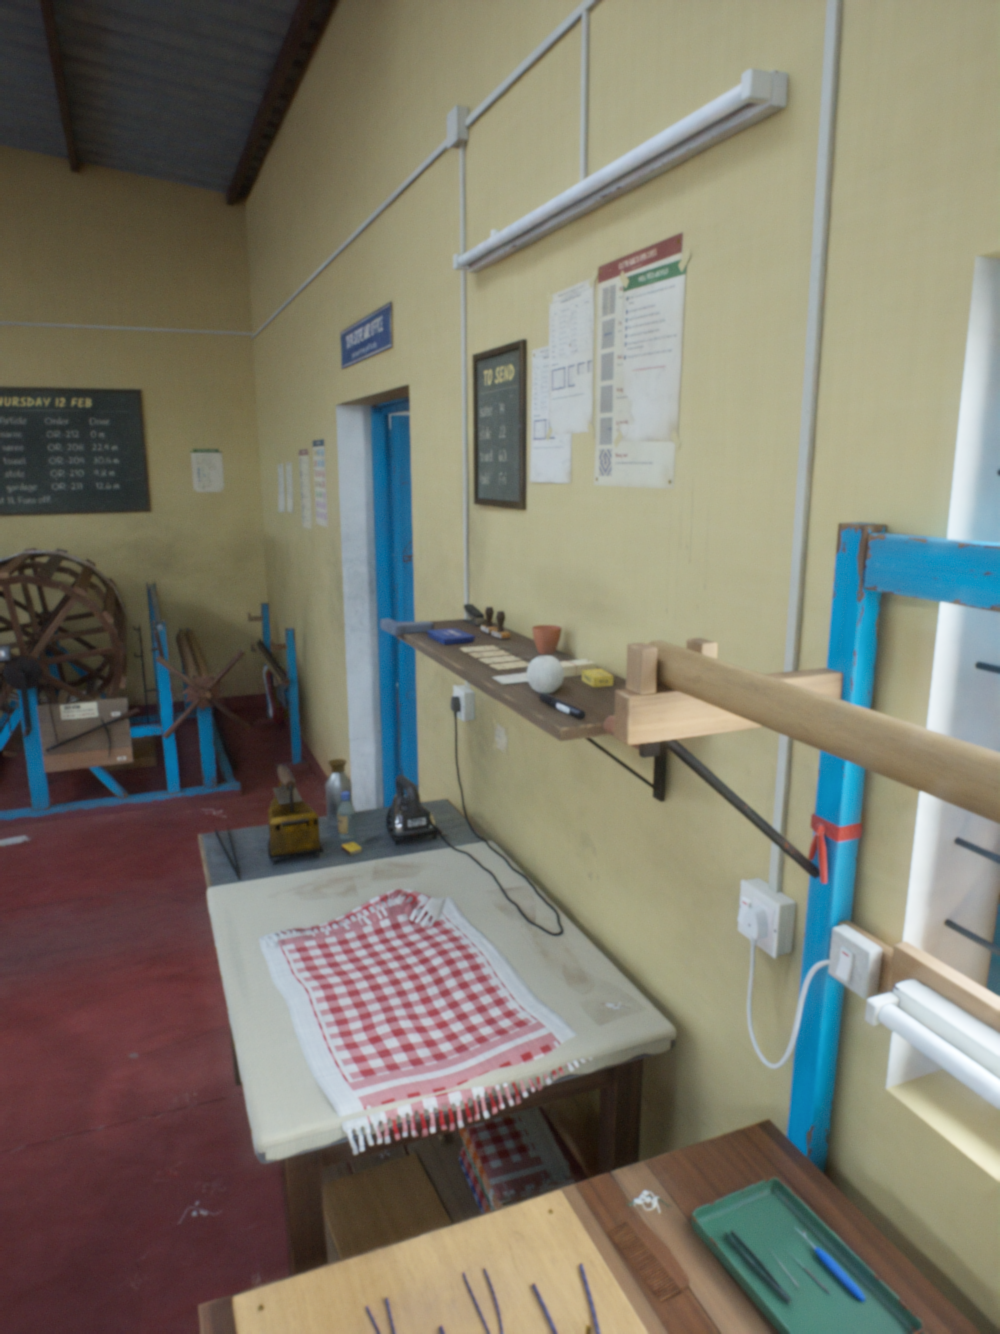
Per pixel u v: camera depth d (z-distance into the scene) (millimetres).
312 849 2383
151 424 6125
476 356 2354
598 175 1605
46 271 5706
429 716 3076
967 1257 1114
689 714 1083
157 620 4717
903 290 1082
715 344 1434
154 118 4823
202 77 4265
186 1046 2830
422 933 1986
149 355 6032
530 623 2212
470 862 2345
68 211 5683
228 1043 2846
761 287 1320
